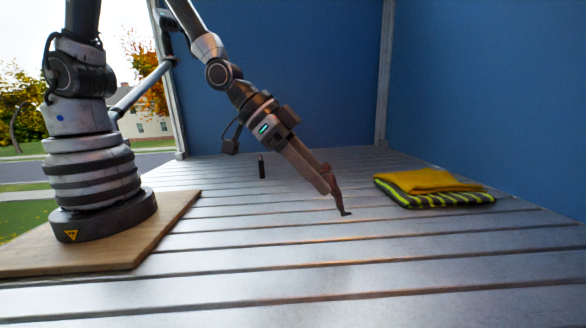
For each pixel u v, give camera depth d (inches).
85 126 14.65
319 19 37.07
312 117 41.98
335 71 39.62
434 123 28.20
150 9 34.64
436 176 21.20
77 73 13.01
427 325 8.69
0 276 12.63
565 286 10.03
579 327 8.36
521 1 17.41
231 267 12.51
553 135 15.90
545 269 11.04
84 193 14.74
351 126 42.72
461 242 13.43
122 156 16.13
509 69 18.64
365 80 40.24
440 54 26.40
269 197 21.74
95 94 14.65
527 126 17.55
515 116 18.40
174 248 14.56
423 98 30.05
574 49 14.49
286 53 38.49
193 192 22.66
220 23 36.82
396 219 16.77
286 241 14.58
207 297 10.61
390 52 37.51
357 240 14.65
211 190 24.56
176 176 30.66
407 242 13.74
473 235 14.03
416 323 8.79
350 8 36.72
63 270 12.64
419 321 8.87
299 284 11.04
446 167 26.60
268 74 39.44
